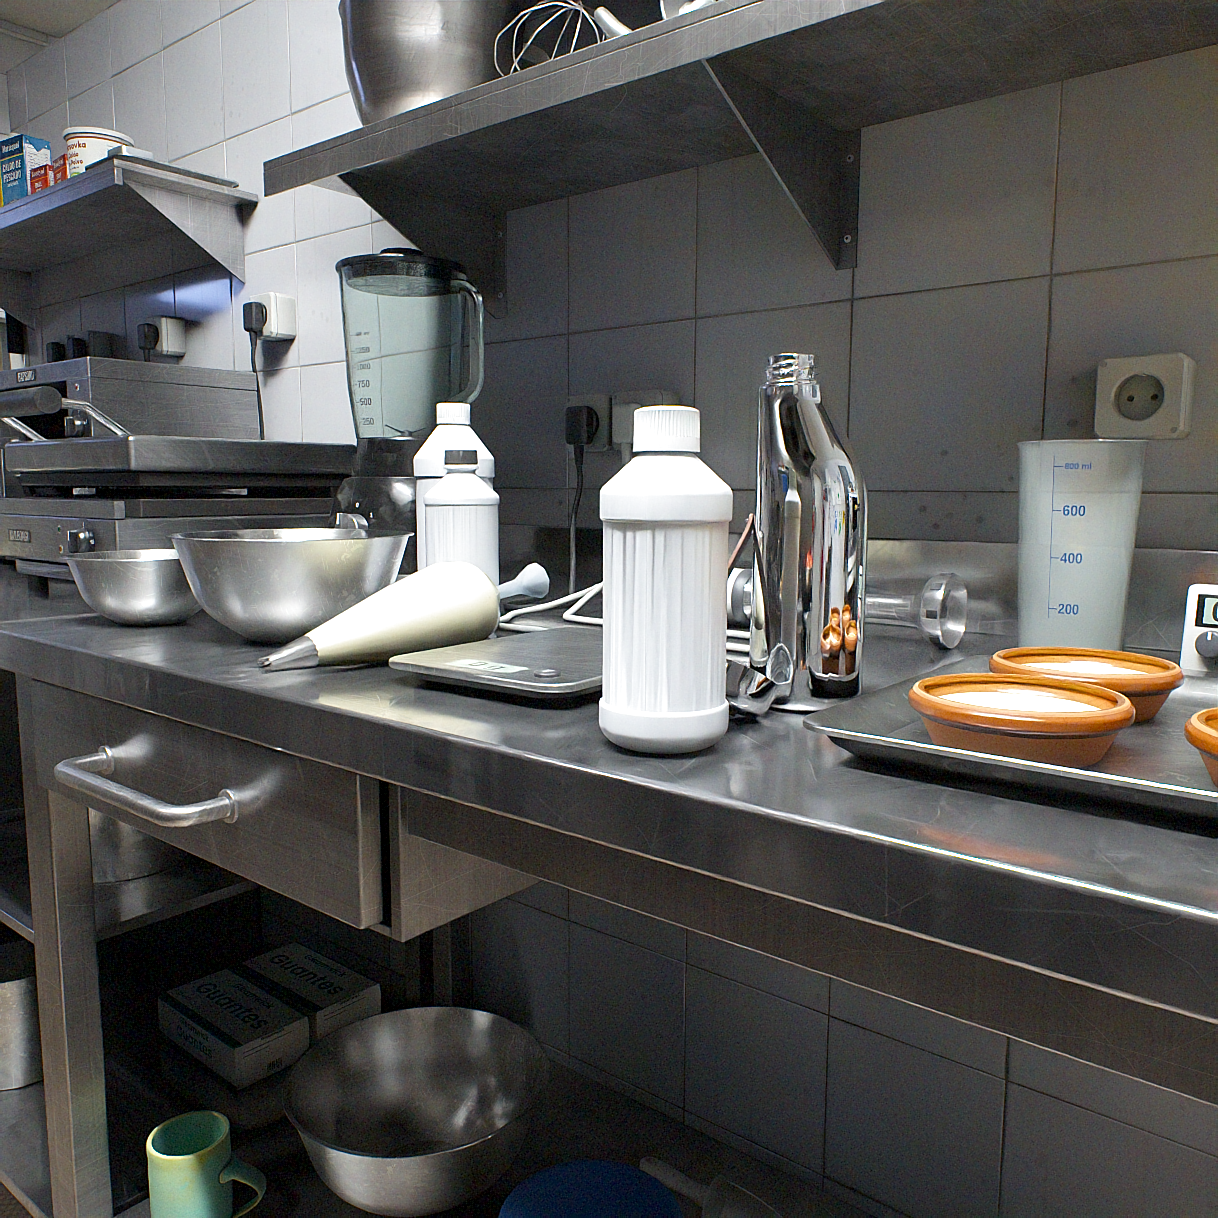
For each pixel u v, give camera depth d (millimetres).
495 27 1129
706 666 529
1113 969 361
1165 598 884
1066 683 562
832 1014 1160
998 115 954
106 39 1991
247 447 1262
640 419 530
